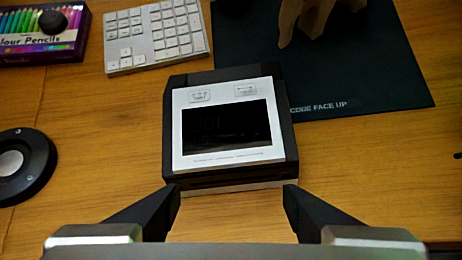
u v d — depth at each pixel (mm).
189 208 419
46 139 473
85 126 495
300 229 150
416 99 446
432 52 479
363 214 392
